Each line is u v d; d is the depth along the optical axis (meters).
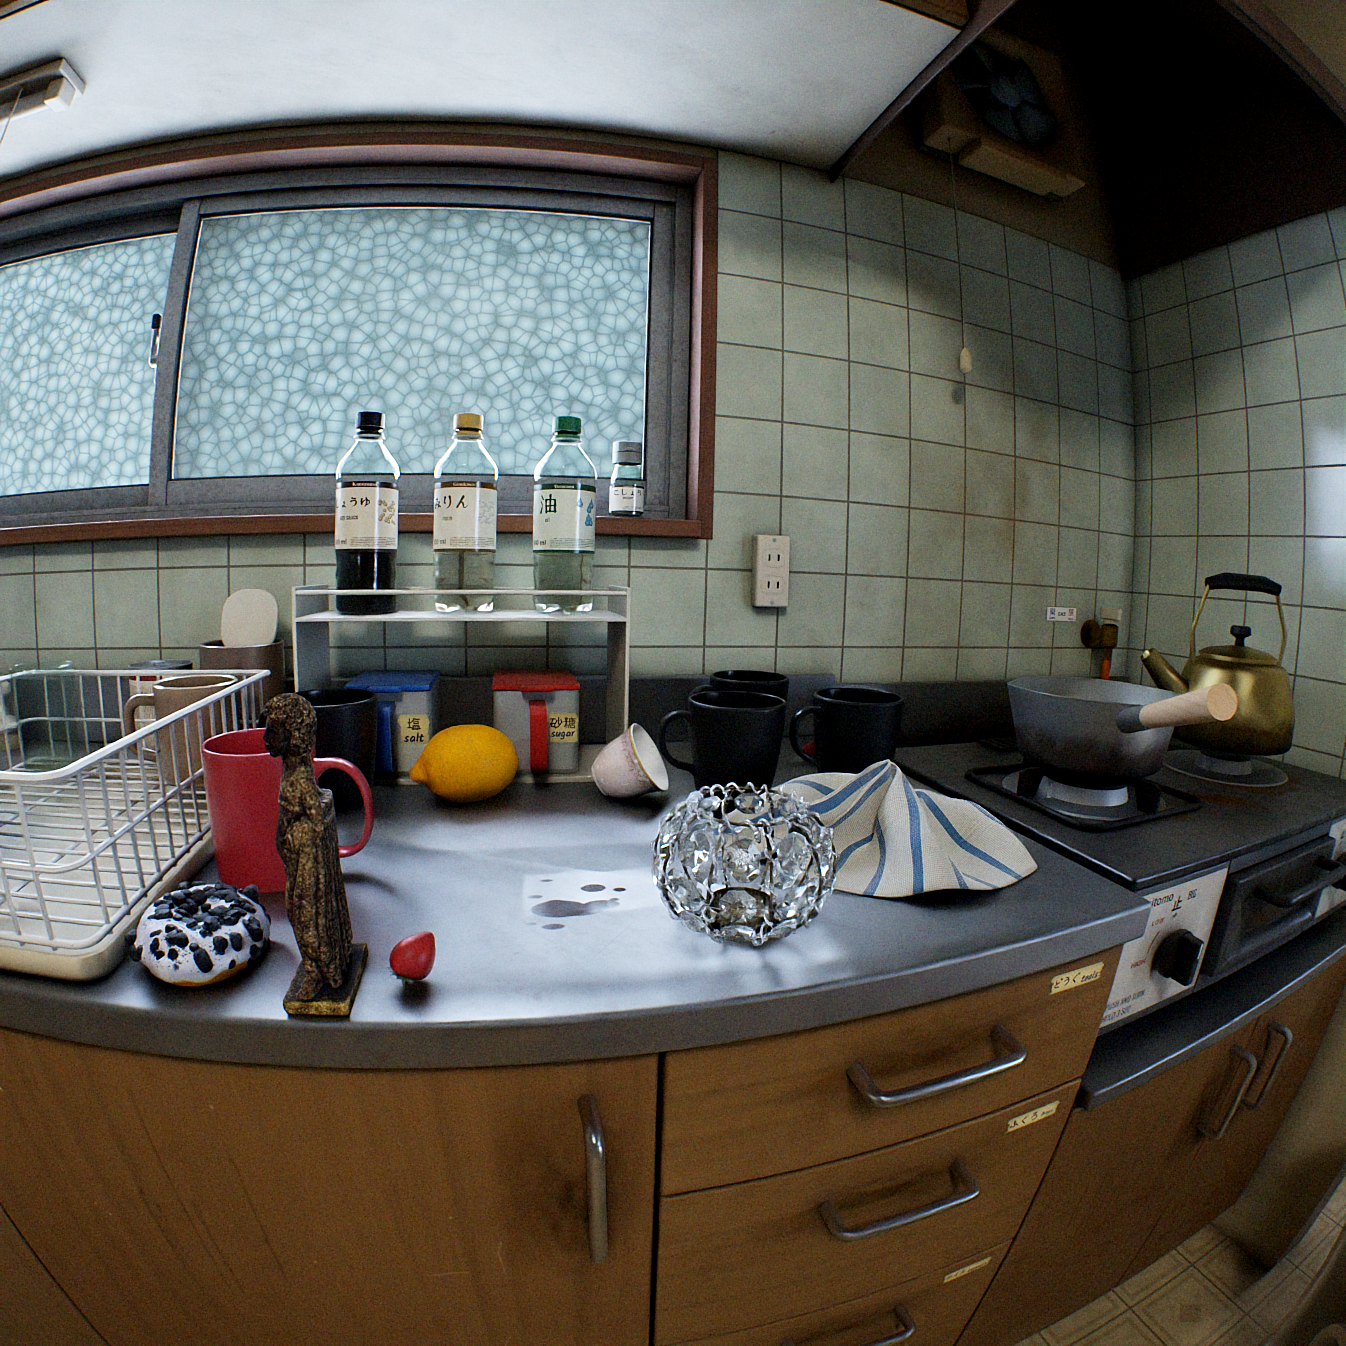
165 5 0.374
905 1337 0.388
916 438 0.906
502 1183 0.318
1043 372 0.945
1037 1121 0.415
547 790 0.653
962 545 0.944
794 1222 0.372
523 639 0.822
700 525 0.828
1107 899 0.405
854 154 0.754
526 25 0.536
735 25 0.538
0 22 0.269
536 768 0.644
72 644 0.687
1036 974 0.384
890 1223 0.349
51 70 0.378
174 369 0.728
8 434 0.708
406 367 0.814
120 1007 0.252
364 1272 0.308
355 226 0.768
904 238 0.866
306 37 0.497
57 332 0.706
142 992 0.267
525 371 0.850
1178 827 0.525
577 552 0.688
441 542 0.662
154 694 0.499
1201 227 0.770
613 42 0.572
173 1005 0.264
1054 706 0.592
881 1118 0.372
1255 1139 0.578
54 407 0.724
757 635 0.889
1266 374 0.727
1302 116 0.509
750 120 0.718
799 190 0.823
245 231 0.732
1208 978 0.494
